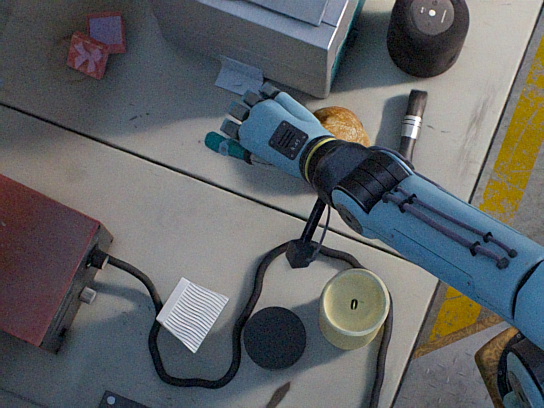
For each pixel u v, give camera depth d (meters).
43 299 1.608
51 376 1.721
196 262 1.740
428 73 1.740
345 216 1.427
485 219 1.308
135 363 1.723
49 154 1.758
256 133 1.513
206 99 1.768
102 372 1.722
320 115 1.719
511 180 2.671
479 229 1.290
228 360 1.724
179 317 1.604
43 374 1.721
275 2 1.536
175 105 1.767
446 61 1.707
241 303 1.734
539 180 2.672
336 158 1.449
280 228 1.746
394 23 1.663
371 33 1.780
